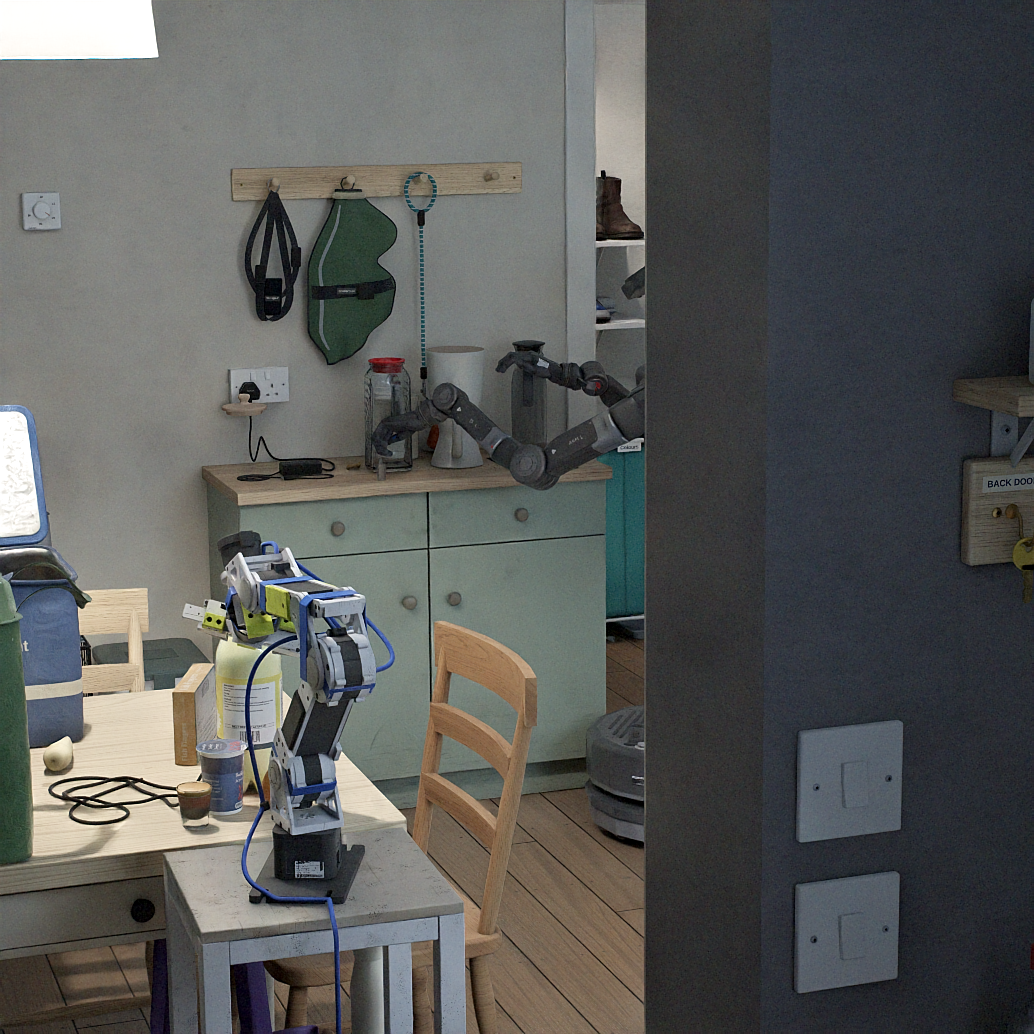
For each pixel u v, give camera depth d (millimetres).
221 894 3088
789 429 1674
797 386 1670
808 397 1675
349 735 5658
